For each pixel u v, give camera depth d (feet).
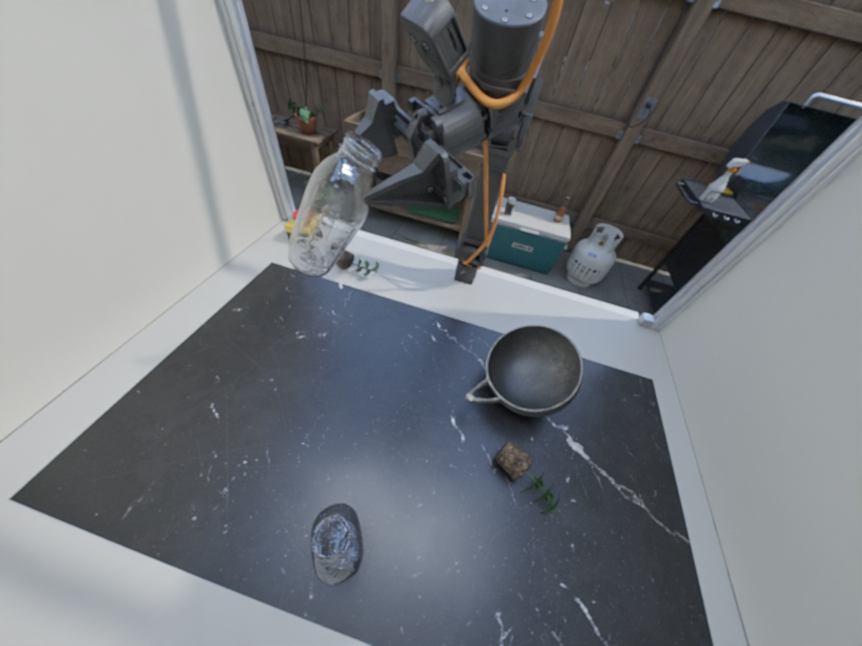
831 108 5.532
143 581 1.197
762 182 6.271
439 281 2.651
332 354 2.008
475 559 1.406
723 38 5.271
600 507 1.636
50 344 1.498
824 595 1.160
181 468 1.464
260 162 2.428
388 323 2.252
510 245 7.512
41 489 1.329
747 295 1.905
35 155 1.263
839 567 1.145
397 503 1.507
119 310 1.758
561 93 6.422
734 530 1.558
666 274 8.855
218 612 1.174
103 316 1.688
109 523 1.292
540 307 2.628
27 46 1.156
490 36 0.802
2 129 1.159
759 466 1.536
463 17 5.951
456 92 0.944
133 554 1.243
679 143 6.414
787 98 5.595
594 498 1.662
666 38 5.454
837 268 1.458
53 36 1.211
